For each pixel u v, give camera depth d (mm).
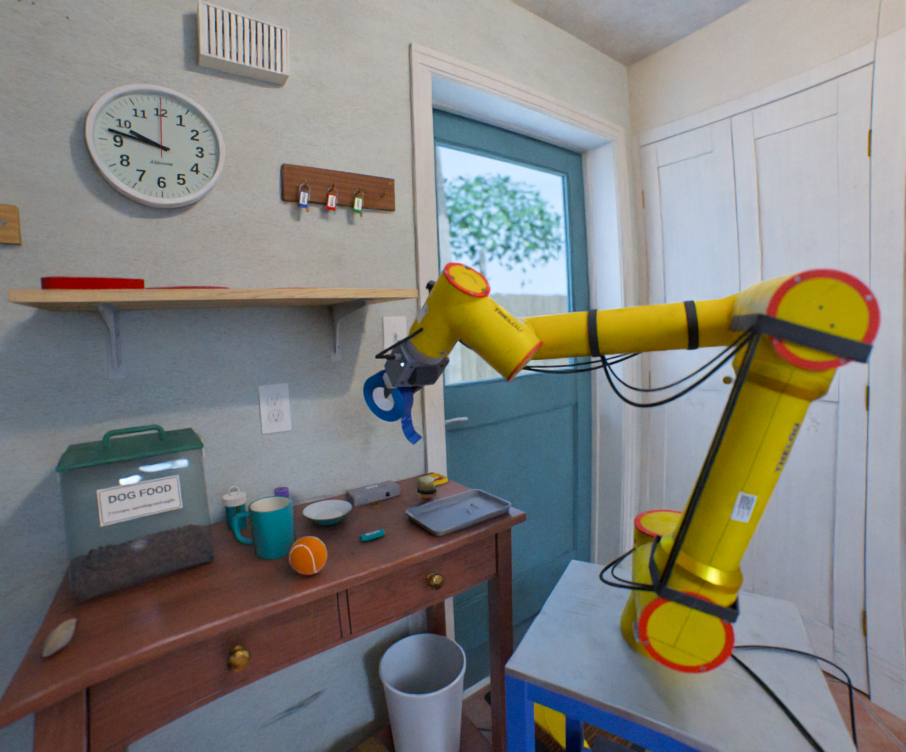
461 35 1315
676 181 1730
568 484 1906
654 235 1826
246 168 964
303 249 1051
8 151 724
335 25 1073
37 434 752
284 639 672
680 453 1796
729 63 1513
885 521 1236
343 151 1102
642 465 1934
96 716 532
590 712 597
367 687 1161
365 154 1138
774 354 478
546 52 1546
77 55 775
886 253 1199
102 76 796
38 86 745
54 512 767
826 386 468
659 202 1794
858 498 1288
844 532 1320
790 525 1452
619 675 628
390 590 789
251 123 965
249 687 975
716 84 1558
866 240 1237
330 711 1096
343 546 820
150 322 860
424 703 921
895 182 1176
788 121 1375
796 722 537
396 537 856
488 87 1367
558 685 619
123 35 814
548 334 715
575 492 1926
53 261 761
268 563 752
